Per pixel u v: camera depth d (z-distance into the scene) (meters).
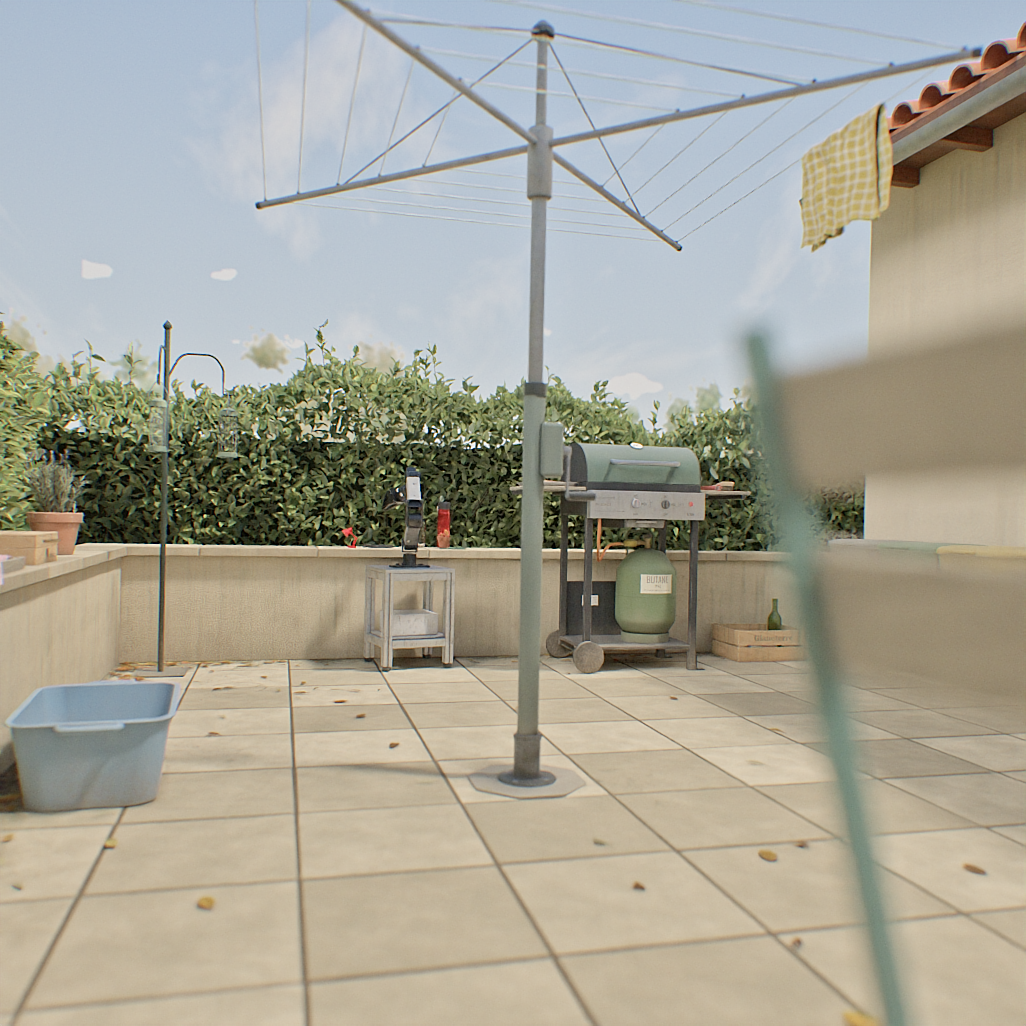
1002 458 0.314
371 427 4.902
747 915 1.707
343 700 3.526
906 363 0.347
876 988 0.447
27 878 1.804
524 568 2.514
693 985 1.450
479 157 2.623
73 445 4.731
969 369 0.320
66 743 2.176
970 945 1.608
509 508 5.314
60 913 1.656
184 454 4.867
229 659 4.397
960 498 4.817
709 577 5.023
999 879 1.907
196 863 1.900
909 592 0.378
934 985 1.467
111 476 4.647
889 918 0.449
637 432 5.446
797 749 2.944
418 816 2.219
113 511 4.768
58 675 3.102
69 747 2.179
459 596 4.675
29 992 1.389
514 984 1.442
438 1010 1.362
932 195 5.074
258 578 4.427
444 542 4.681
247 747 2.824
